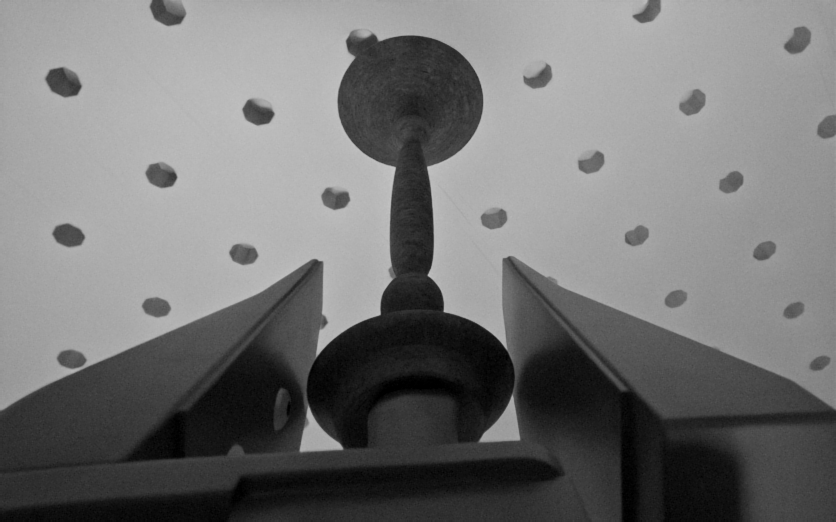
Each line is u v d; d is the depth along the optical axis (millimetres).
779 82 249
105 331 263
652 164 259
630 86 242
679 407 60
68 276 249
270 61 220
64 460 51
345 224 254
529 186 256
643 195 265
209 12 210
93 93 218
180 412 60
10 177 228
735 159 263
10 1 201
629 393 65
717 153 261
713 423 58
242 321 86
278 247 255
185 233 247
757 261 290
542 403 96
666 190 266
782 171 269
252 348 80
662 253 281
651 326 85
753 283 296
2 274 245
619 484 65
